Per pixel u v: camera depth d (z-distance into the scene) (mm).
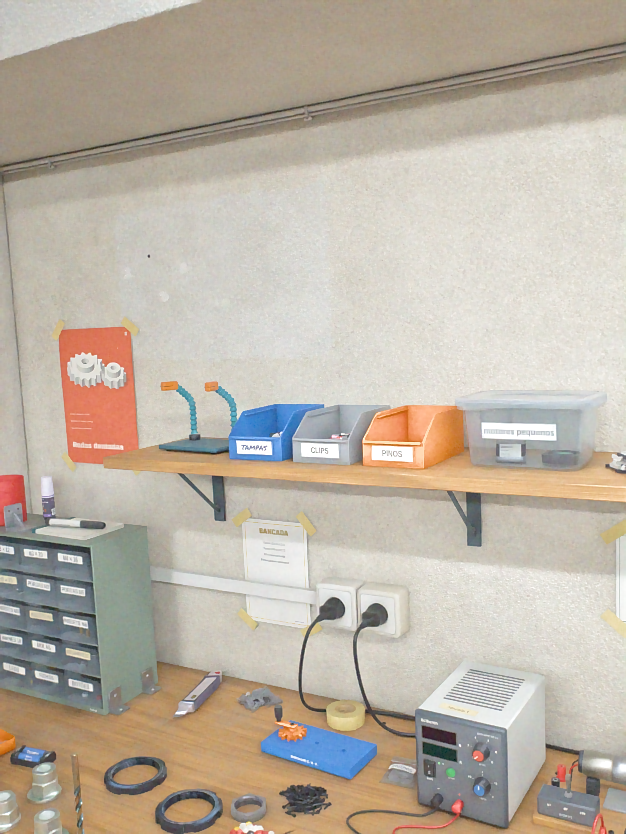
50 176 1757
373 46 1137
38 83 1238
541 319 1281
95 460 1791
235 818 1188
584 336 1252
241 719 1493
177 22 1019
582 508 1286
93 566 1498
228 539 1643
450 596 1418
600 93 1197
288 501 1559
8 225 1839
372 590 1443
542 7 1019
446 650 1435
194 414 1513
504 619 1374
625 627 1273
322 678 1572
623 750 1303
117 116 1445
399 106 1351
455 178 1320
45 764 1287
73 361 1786
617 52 1173
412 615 1459
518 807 1189
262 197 1503
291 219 1479
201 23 1025
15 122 1455
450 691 1239
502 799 1127
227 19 1016
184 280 1615
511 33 1108
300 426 1302
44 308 1816
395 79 1295
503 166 1280
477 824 1153
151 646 1643
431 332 1374
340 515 1506
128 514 1769
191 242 1595
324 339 1476
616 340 1230
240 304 1557
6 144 1617
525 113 1253
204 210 1570
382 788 1253
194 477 1666
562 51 1191
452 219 1331
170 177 1600
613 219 1210
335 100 1396
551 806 1139
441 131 1322
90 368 1765
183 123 1514
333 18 1027
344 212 1425
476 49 1167
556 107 1230
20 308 1854
